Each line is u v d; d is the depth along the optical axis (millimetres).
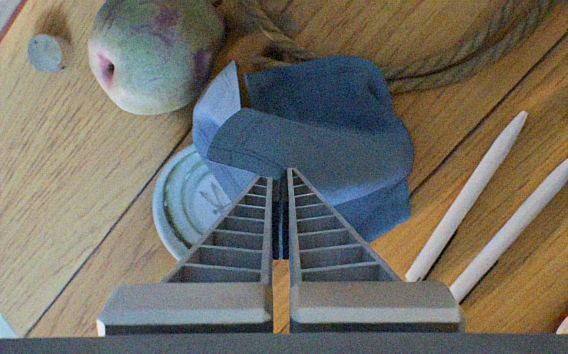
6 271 431
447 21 348
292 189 165
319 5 358
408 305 90
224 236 132
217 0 355
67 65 388
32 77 398
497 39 345
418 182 369
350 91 350
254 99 374
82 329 430
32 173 412
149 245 408
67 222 415
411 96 360
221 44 350
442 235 363
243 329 89
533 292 371
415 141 364
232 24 369
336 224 142
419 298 92
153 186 399
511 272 371
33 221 419
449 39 350
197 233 390
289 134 228
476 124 357
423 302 91
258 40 368
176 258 382
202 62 332
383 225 372
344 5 356
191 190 386
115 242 412
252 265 121
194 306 90
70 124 400
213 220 388
